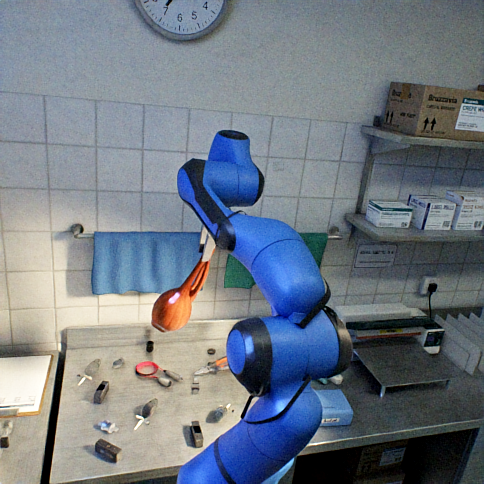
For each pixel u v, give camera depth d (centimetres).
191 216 170.8
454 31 173.0
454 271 219.8
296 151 173.0
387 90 174.3
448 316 208.6
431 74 177.0
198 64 151.4
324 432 148.2
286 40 156.6
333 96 169.0
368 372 182.0
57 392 182.9
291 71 161.1
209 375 169.1
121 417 144.5
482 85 179.0
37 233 157.1
